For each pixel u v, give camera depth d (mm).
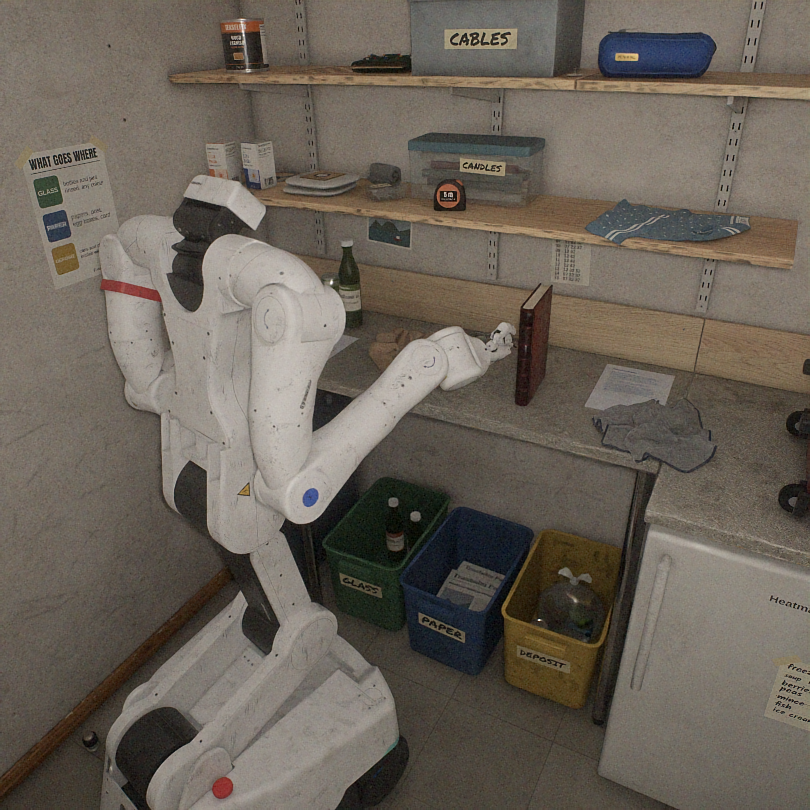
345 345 1872
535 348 1527
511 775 1721
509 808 1648
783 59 1311
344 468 1042
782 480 1295
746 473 1318
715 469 1332
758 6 1280
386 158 1828
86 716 1884
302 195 1714
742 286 1547
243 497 1183
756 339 1573
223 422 1122
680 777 1530
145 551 1975
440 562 2173
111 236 1183
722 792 1488
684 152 1475
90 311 1630
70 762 1775
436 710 1892
